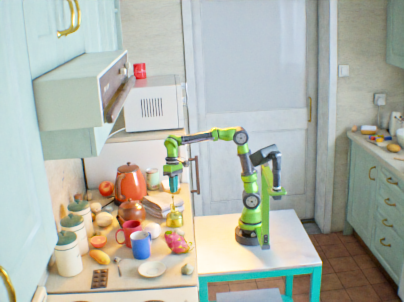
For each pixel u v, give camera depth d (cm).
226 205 390.4
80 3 129.5
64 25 109.2
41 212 83.0
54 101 84.0
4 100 68.3
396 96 340.9
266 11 343.2
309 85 362.2
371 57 330.0
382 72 334.2
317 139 373.7
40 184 83.9
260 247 210.2
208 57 351.6
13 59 73.1
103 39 170.1
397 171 259.0
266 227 192.3
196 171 261.6
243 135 199.6
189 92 328.2
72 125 85.7
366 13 319.3
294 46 353.1
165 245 191.7
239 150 203.1
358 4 316.9
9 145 69.5
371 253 328.0
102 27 168.8
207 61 352.5
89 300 156.7
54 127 85.5
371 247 312.4
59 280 168.1
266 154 153.5
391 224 278.1
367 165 313.5
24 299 69.3
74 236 169.7
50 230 87.7
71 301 156.2
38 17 88.6
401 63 300.4
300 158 382.8
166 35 315.7
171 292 160.0
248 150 203.9
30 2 82.3
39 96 83.5
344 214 370.1
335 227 373.4
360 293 290.5
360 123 345.9
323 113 352.2
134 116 252.2
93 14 151.2
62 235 169.6
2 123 67.0
